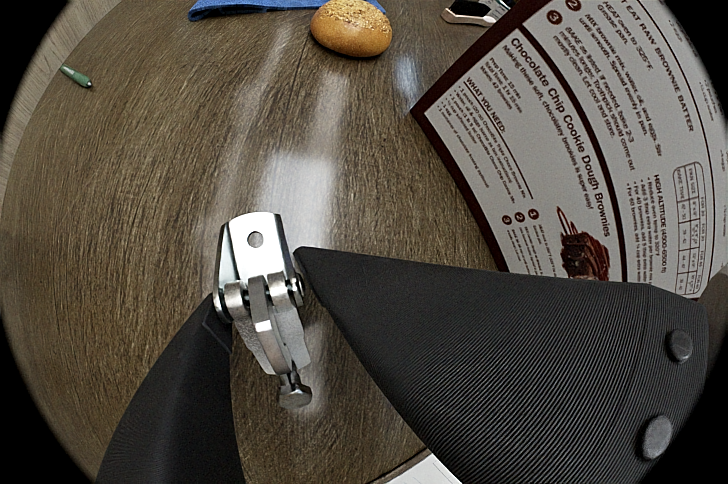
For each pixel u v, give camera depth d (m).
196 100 0.099
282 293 0.070
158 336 0.075
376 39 0.129
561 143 0.079
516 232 0.132
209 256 0.094
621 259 0.068
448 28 0.223
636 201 0.052
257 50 0.118
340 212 0.123
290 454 0.085
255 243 0.104
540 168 0.096
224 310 0.063
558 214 0.098
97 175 0.067
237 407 0.083
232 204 0.103
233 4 0.099
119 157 0.075
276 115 0.118
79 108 0.052
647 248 0.050
